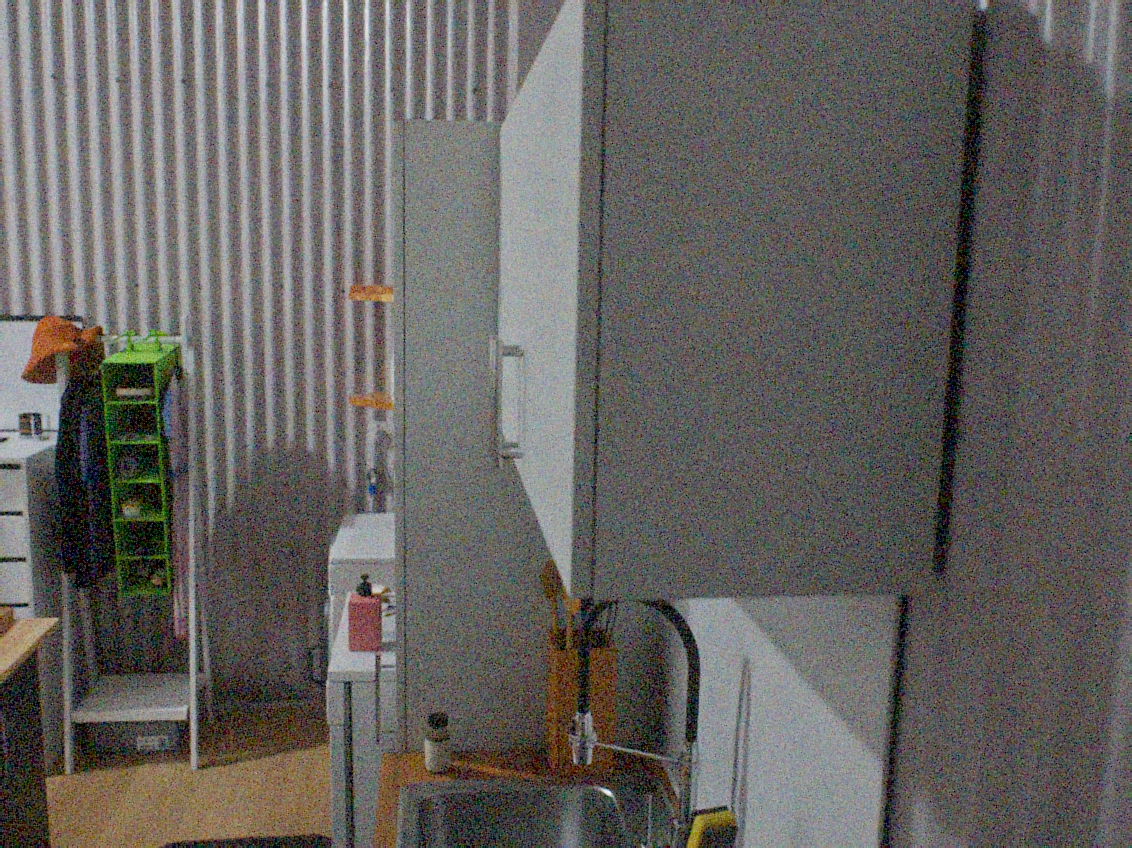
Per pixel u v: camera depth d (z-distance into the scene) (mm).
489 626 1906
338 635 2663
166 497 3615
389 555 3395
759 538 870
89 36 3746
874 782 995
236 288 3943
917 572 892
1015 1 792
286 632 4173
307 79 3851
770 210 829
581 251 817
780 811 1266
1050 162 742
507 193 1583
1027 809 788
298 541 4110
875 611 996
